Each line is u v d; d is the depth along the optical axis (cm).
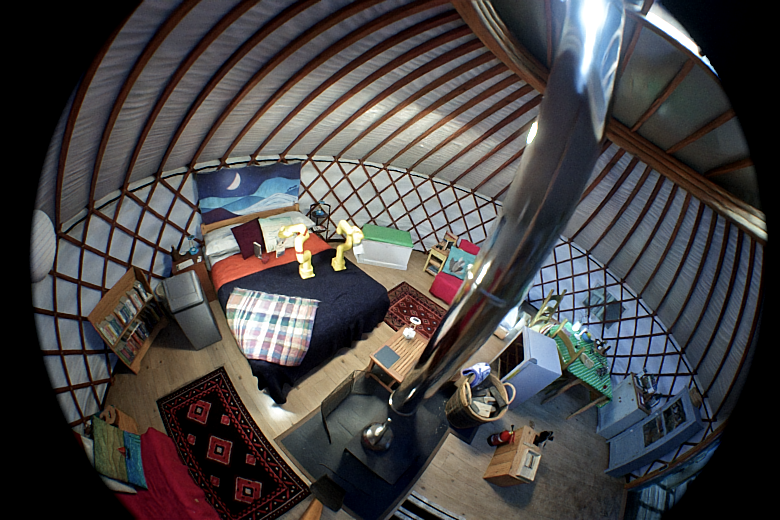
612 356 218.0
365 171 323.0
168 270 157.4
